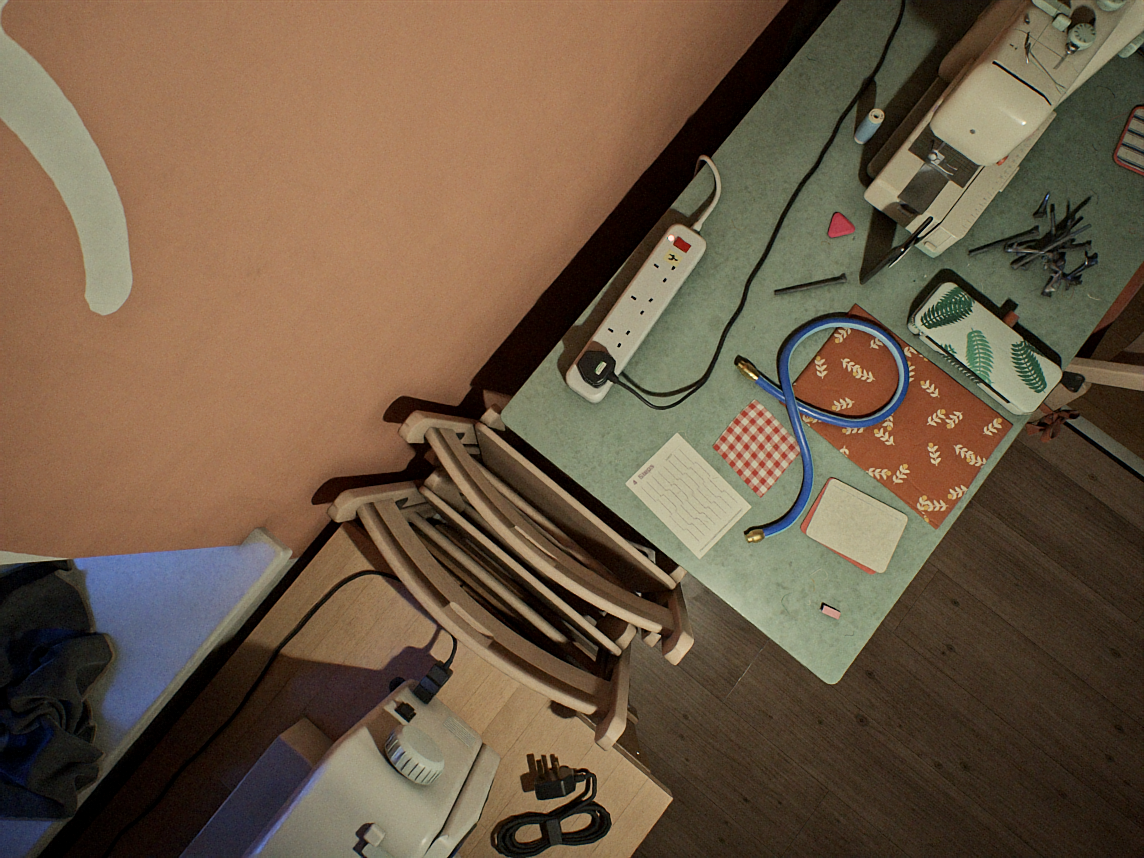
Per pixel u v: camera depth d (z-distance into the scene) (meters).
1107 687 1.638
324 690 0.934
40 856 0.904
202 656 0.771
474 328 0.956
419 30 0.456
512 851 0.895
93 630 0.761
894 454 0.984
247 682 0.937
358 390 0.764
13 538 0.453
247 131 0.391
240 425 0.601
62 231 0.336
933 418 0.990
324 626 0.946
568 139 0.790
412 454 1.115
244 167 0.407
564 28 0.614
